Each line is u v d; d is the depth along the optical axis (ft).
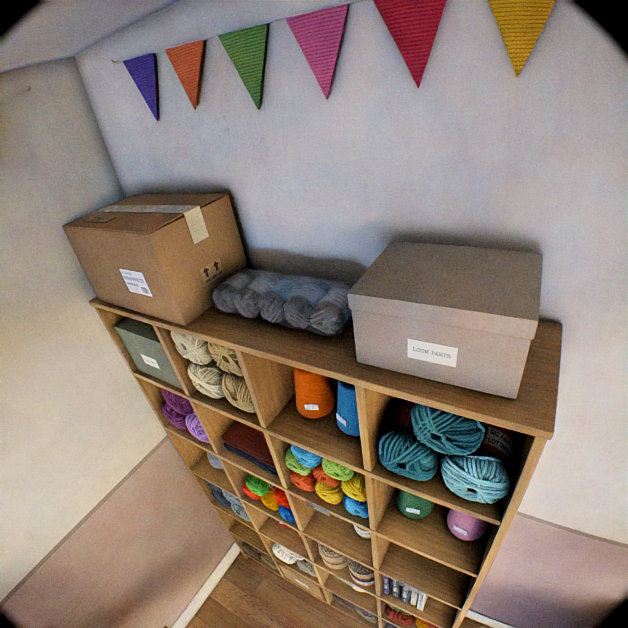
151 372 3.851
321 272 2.978
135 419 4.463
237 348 2.522
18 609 3.333
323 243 2.803
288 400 3.286
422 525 3.095
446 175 2.064
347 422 2.777
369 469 2.577
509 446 2.169
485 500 2.156
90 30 2.319
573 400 2.417
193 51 2.350
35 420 3.408
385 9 1.677
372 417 2.355
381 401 2.456
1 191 2.798
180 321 2.806
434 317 1.698
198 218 2.695
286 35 2.045
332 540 4.004
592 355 2.173
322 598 5.790
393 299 1.757
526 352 1.568
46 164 3.063
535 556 3.636
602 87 1.429
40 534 3.574
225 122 2.630
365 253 2.657
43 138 2.983
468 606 3.094
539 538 3.432
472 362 1.745
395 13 1.667
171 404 4.070
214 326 2.740
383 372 2.054
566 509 3.016
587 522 2.964
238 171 2.832
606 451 2.482
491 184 1.962
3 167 2.765
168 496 5.165
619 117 1.459
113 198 3.696
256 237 3.137
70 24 2.001
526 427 1.612
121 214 2.935
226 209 2.916
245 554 6.717
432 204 2.205
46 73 2.838
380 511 3.103
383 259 2.124
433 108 1.893
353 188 2.417
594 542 3.050
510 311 1.533
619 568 3.052
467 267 1.898
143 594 5.015
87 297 3.675
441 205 2.179
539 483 3.019
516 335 1.538
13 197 2.893
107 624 4.486
